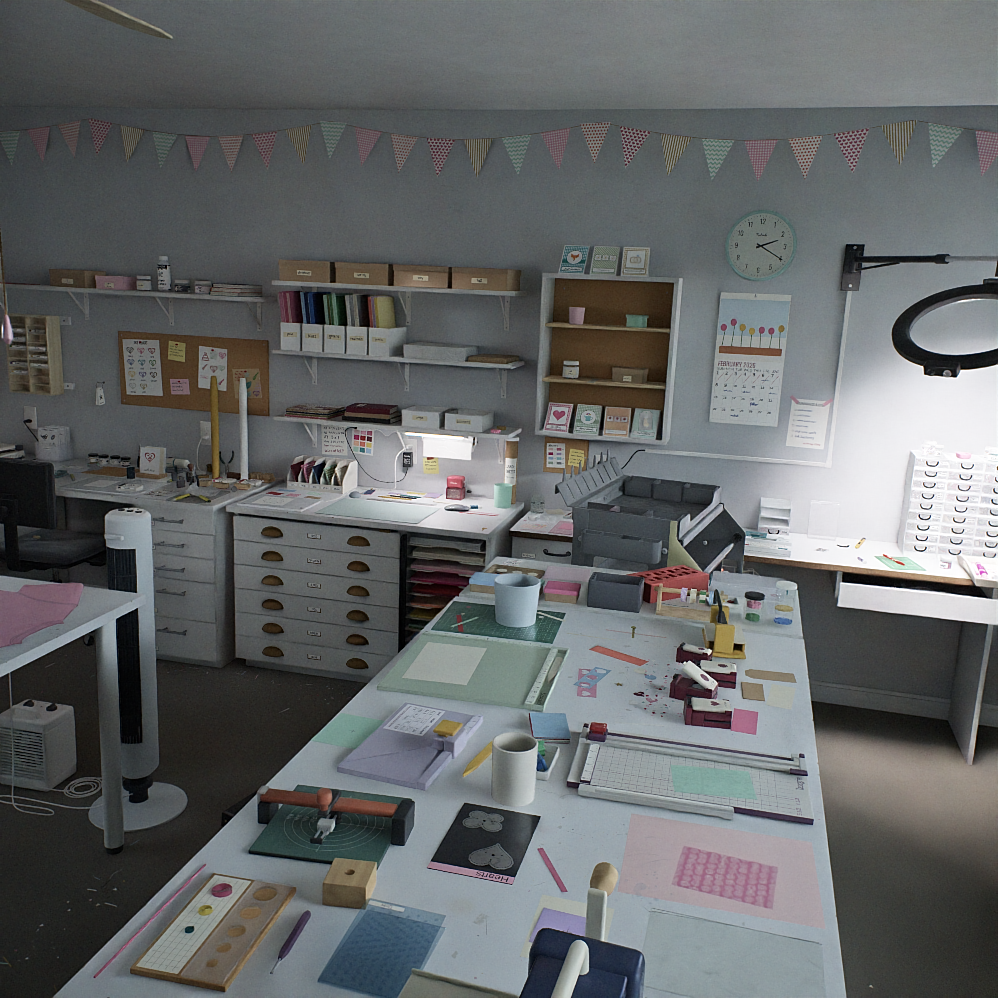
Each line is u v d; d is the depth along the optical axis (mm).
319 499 4347
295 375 4662
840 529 4166
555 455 4407
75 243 4817
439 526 3996
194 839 3098
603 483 3599
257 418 4759
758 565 4284
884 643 4215
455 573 4194
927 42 2831
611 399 4295
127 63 3591
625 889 1405
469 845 1494
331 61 3376
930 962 2684
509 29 2840
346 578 4163
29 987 2459
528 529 4085
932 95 3572
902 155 3804
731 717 1920
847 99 3689
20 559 4485
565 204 4184
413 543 4089
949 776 3713
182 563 4290
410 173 4327
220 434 4828
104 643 2856
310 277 4303
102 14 1895
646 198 4096
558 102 3954
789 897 1405
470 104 4083
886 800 3515
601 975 1043
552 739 1833
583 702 2019
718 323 4117
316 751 1768
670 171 4031
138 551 3032
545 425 4234
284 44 3158
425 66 3385
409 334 4477
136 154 4641
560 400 4354
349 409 4405
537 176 4191
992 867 3140
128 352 4850
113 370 4907
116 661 2895
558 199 4187
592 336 4261
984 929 2835
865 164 3864
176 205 4641
